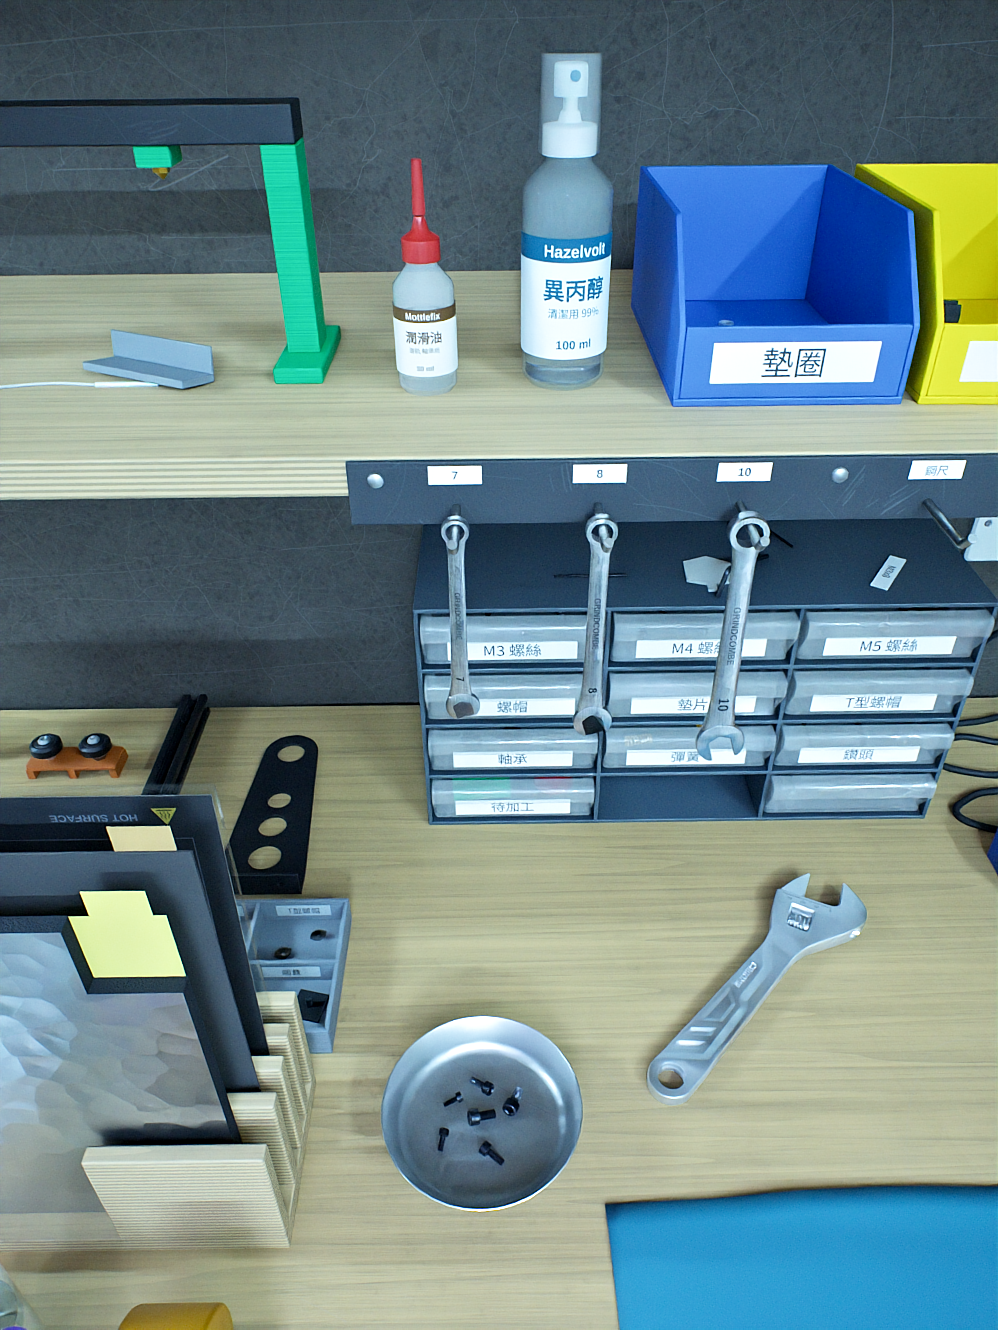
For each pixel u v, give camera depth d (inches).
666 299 17.57
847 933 24.55
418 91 22.72
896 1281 18.37
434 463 15.47
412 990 23.82
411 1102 20.96
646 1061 22.23
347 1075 22.00
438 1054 21.71
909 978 24.00
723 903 25.96
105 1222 19.00
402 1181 20.06
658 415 16.87
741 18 21.94
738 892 26.27
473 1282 18.51
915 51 22.36
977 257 21.48
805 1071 22.00
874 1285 18.31
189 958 16.05
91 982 15.12
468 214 24.31
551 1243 19.07
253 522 29.36
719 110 23.02
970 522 29.65
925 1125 20.95
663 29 22.05
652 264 19.08
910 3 21.81
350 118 23.03
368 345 20.13
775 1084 21.75
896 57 22.43
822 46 22.28
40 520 29.24
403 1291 18.39
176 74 22.46
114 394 17.90
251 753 31.08
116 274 25.06
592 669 16.94
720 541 26.67
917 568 25.40
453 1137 20.37
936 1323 17.78
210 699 33.39
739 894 26.21
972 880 26.55
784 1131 20.87
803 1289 18.25
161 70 22.41
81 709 33.02
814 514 16.09
